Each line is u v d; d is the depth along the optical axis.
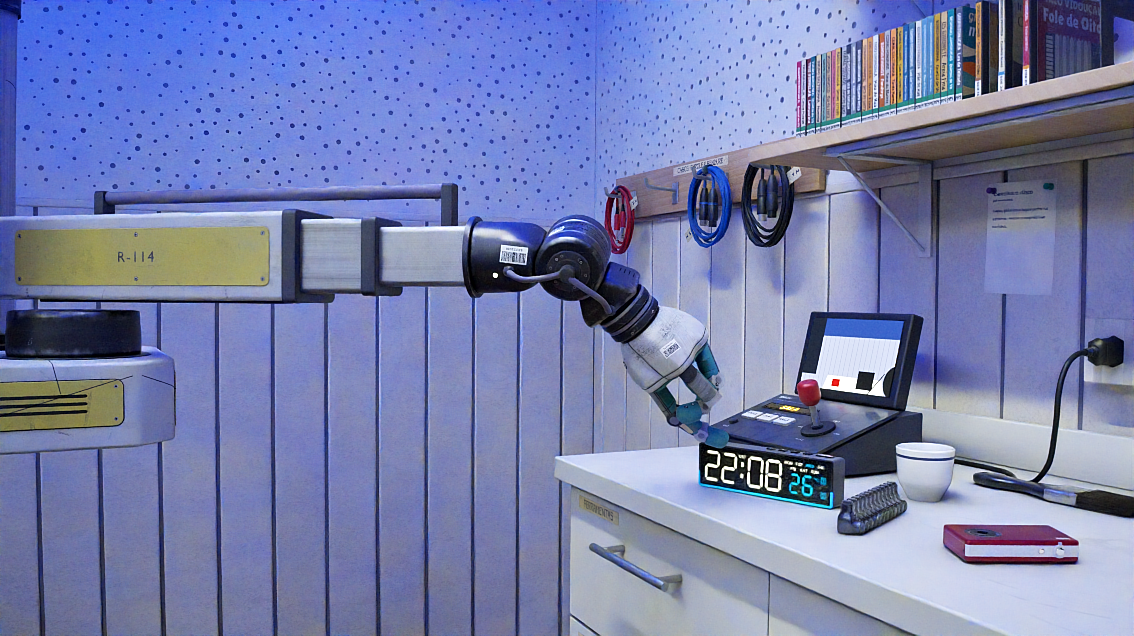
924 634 0.642
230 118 1.919
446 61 2.117
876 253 1.408
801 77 1.305
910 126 1.054
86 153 1.803
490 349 2.181
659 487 1.034
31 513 1.776
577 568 1.205
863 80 1.192
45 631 1.792
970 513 0.907
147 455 1.866
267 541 1.973
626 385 2.154
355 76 2.028
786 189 1.504
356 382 2.047
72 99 1.789
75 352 0.951
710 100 1.822
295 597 2.002
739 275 1.733
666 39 1.974
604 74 2.242
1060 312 1.114
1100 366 1.030
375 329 2.064
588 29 2.270
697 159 1.867
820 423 1.135
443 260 0.899
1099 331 1.031
